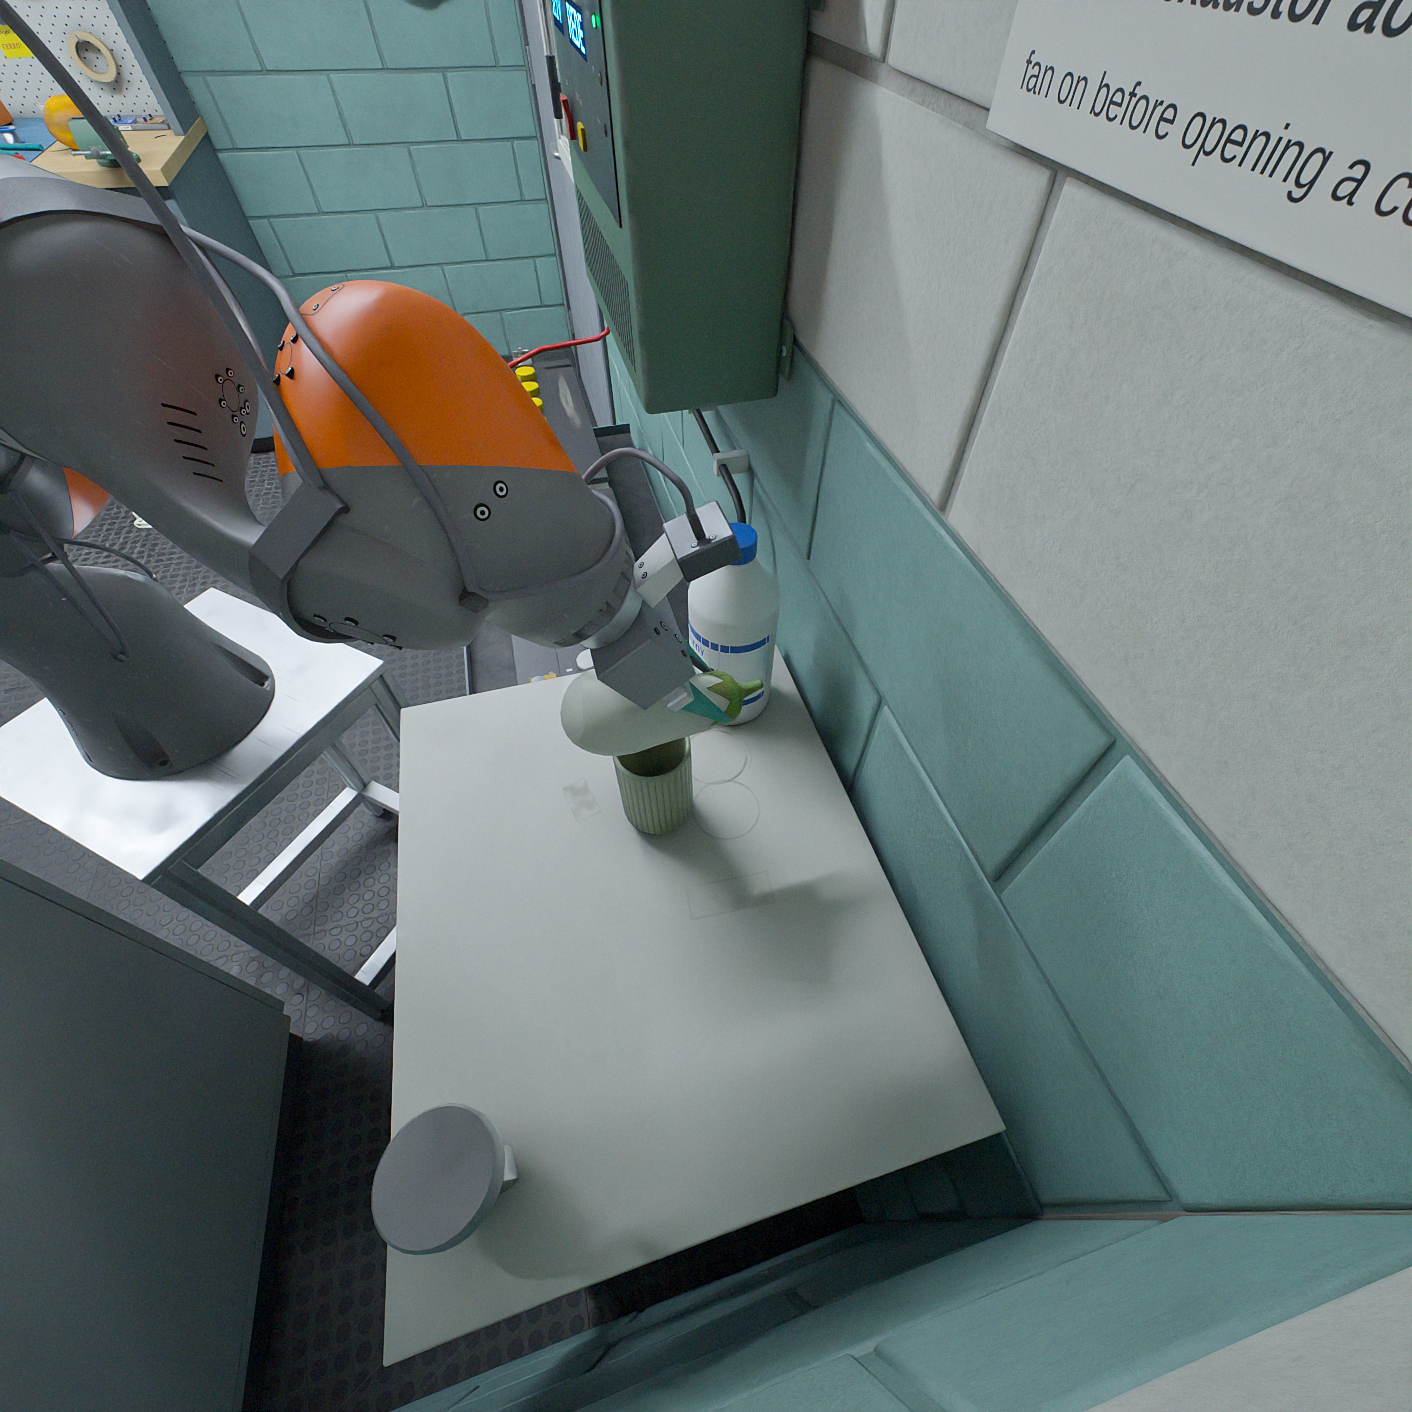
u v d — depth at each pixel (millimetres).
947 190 388
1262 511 255
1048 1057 482
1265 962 295
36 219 291
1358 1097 270
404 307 293
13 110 2270
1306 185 217
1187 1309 240
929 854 596
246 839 1621
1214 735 295
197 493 309
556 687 812
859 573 611
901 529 519
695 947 615
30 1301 720
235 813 879
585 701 516
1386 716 231
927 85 394
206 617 1073
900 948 616
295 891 1539
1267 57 221
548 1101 538
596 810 705
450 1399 850
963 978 585
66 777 884
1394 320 211
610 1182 505
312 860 1587
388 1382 1049
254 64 2344
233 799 867
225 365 350
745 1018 577
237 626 1061
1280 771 270
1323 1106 285
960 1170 688
